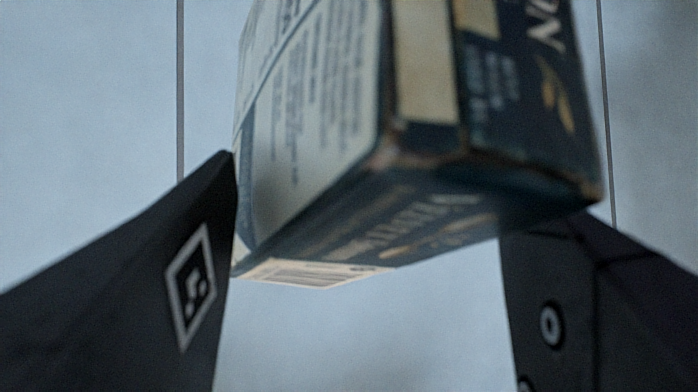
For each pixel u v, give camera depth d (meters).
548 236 0.073
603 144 0.286
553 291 0.072
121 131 0.222
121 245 0.064
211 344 0.088
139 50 0.227
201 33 0.235
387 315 0.245
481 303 0.258
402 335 0.246
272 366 0.229
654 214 0.290
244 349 0.227
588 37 0.289
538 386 0.078
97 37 0.223
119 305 0.057
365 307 0.243
